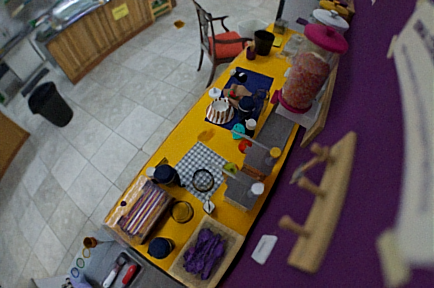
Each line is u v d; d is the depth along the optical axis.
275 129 0.873
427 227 0.066
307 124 0.585
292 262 0.220
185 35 2.779
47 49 1.629
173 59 2.466
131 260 0.630
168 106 2.069
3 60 1.916
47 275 1.177
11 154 1.721
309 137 0.560
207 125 0.887
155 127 1.946
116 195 1.614
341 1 0.526
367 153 0.207
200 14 1.516
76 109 2.110
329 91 0.557
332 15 0.402
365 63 0.325
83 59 2.241
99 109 2.088
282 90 0.561
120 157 1.792
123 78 2.325
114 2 2.071
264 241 0.442
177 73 2.324
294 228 0.226
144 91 2.191
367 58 0.319
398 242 0.088
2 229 1.313
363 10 0.440
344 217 0.191
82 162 1.765
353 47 0.473
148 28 2.971
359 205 0.173
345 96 0.405
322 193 0.248
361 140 0.239
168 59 2.471
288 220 0.227
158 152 0.826
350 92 0.376
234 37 1.865
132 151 1.822
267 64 1.096
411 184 0.102
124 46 2.717
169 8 3.190
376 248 0.110
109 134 1.917
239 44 1.807
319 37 0.336
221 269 0.536
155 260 0.621
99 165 1.751
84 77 2.405
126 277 0.577
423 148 0.099
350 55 0.484
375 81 0.251
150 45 2.674
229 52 1.766
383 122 0.190
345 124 0.336
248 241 0.652
